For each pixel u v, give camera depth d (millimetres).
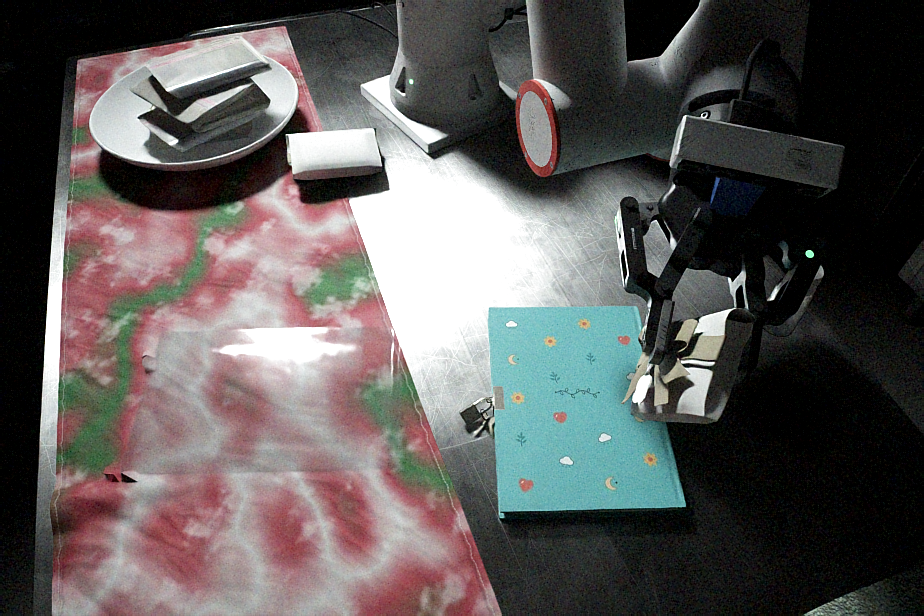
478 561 520
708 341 391
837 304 1896
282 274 710
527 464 558
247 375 626
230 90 795
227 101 802
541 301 695
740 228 417
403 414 603
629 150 554
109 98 854
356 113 904
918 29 1592
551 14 498
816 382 636
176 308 677
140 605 491
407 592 503
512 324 654
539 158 558
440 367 638
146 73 894
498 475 551
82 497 535
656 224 774
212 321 667
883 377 1735
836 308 1887
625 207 435
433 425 598
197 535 527
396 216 773
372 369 634
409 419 600
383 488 557
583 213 783
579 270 724
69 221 756
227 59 810
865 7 1716
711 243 424
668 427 601
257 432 587
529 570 517
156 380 620
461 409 609
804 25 459
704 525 543
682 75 522
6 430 1577
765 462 580
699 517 547
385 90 912
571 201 797
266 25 1057
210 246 735
